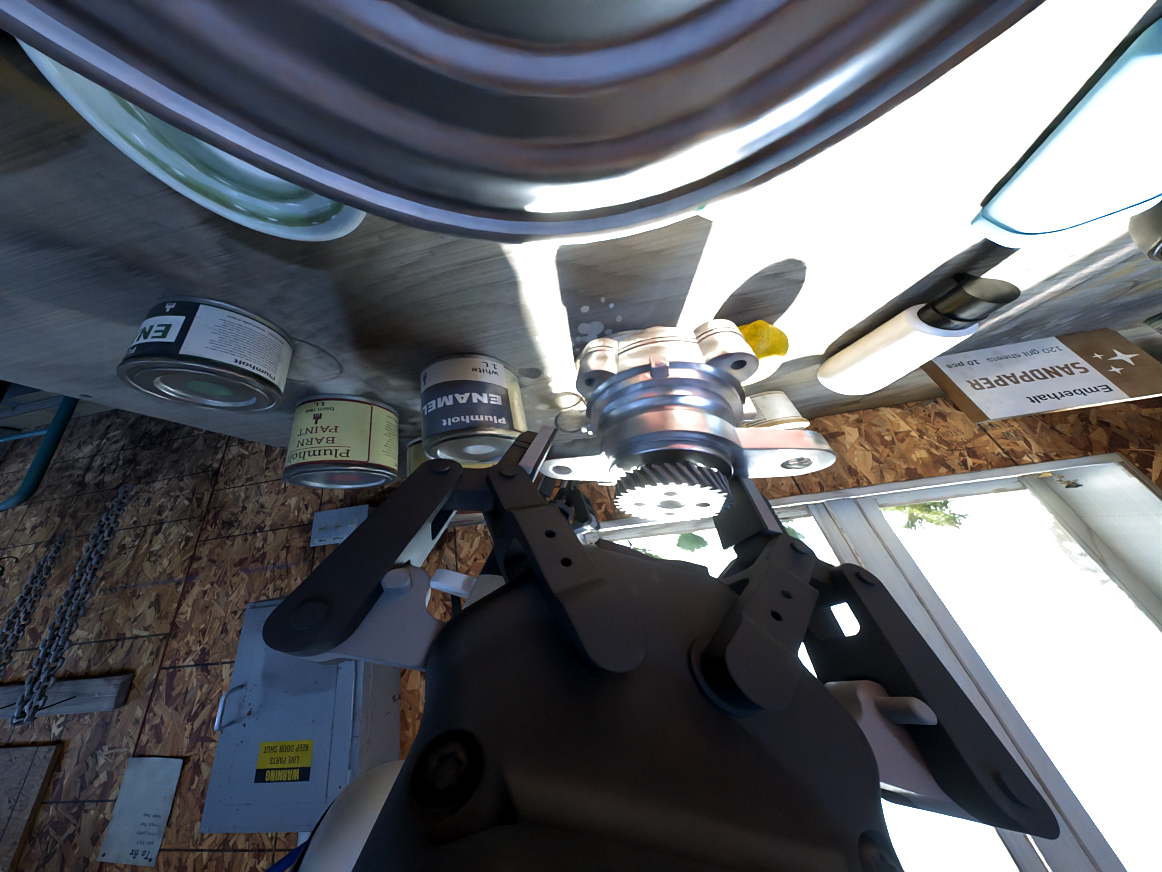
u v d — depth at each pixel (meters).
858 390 0.380
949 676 0.066
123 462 1.065
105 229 0.161
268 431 0.413
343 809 0.147
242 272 0.193
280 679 0.572
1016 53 0.140
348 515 0.769
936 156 0.179
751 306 0.288
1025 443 0.607
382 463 0.344
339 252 0.189
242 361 0.206
